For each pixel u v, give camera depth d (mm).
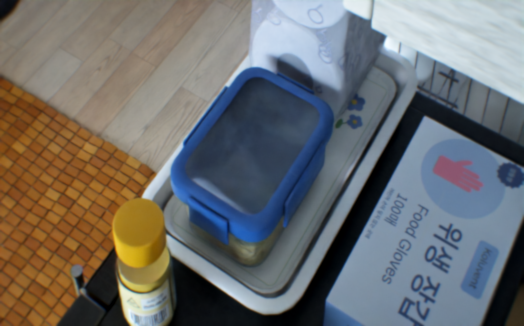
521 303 968
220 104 695
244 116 695
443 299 619
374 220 662
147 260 580
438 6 418
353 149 755
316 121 693
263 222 623
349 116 779
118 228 578
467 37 418
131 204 591
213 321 652
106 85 2530
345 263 686
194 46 2639
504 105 1127
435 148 708
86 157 2350
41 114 2447
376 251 644
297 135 683
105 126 2429
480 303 617
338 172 738
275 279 670
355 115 780
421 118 785
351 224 710
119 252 582
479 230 657
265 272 674
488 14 403
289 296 642
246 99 707
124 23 2700
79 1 2763
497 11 399
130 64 2586
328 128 681
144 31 2678
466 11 409
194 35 2670
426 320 608
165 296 616
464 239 652
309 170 656
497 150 762
